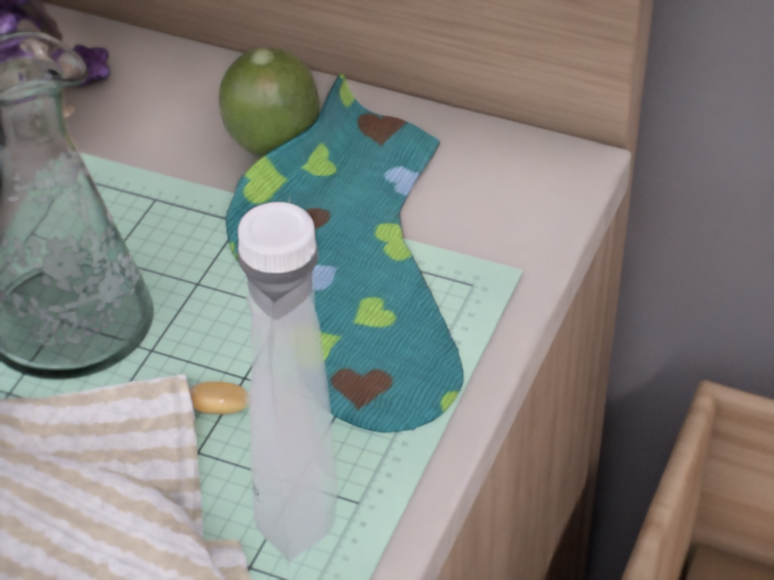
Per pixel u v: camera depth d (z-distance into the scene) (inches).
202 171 36.59
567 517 43.60
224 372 32.22
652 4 35.65
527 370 32.71
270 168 35.71
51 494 28.63
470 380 32.14
